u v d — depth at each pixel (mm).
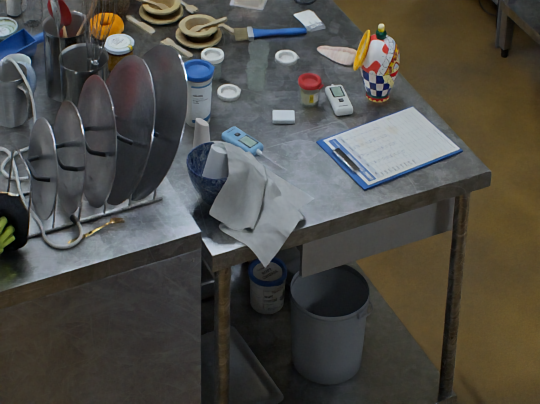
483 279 5128
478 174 3955
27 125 3970
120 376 3715
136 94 3665
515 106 5952
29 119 3926
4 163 3824
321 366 4292
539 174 5605
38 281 3491
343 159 3963
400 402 4275
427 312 4989
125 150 3679
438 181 3924
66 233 3625
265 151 4007
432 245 5263
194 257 3668
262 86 4249
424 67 6155
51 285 3512
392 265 5172
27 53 4195
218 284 3761
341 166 3957
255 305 4548
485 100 5980
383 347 4450
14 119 3949
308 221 3779
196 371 3819
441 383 4285
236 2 4593
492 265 5187
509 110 5929
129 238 3617
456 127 5828
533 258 5223
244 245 3699
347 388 4313
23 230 3506
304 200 3843
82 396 3687
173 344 3750
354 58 4340
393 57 4135
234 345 4436
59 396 3655
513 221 5381
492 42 6321
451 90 6029
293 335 4328
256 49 4400
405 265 5174
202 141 3958
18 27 4349
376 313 4566
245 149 3980
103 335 3640
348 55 4344
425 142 4049
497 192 5512
